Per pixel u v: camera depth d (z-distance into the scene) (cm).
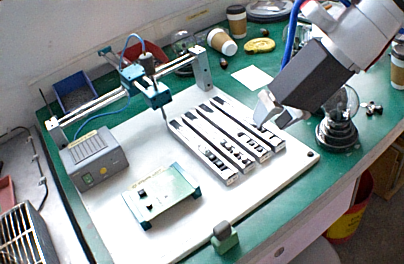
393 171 127.0
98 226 57.3
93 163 62.3
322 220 64.9
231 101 78.7
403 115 66.1
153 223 56.0
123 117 84.3
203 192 59.4
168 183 58.9
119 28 101.7
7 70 86.3
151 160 68.2
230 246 50.5
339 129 60.3
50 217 67.7
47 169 80.3
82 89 96.6
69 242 61.8
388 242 117.2
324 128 62.8
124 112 85.9
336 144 61.2
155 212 54.4
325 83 39.9
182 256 50.9
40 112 95.3
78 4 89.9
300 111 45.1
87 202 62.2
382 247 116.4
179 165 61.8
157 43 112.5
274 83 40.3
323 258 75.7
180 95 84.5
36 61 90.9
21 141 92.6
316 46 36.1
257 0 122.8
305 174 59.8
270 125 69.8
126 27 102.9
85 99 91.1
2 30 79.3
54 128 64.5
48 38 89.7
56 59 94.5
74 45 95.8
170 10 108.8
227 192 58.4
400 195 132.7
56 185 75.9
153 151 70.2
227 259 49.9
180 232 53.7
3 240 60.9
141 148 71.6
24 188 76.3
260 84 84.3
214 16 120.1
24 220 62.3
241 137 66.2
